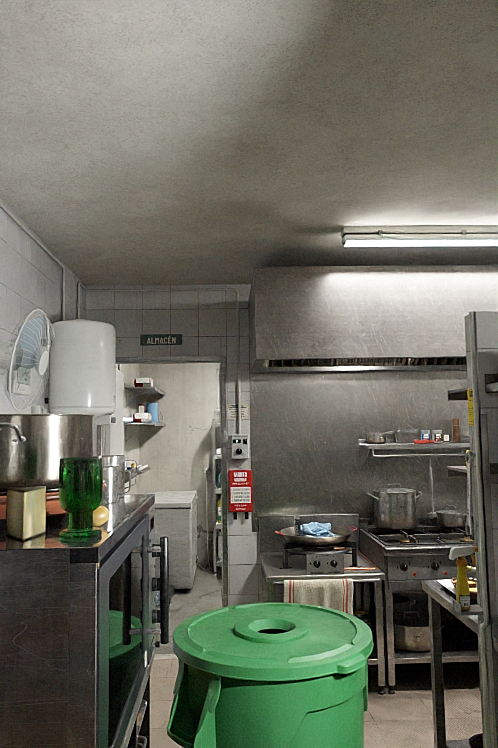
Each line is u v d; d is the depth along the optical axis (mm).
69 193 2712
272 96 1943
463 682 3770
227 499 4340
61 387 3274
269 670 1829
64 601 1109
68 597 1111
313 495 4361
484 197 2839
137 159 2381
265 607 2446
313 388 4430
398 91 1925
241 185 2653
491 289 3565
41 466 1394
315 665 1850
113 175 2528
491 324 2110
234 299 4472
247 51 1708
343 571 3632
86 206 2873
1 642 1099
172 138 2213
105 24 1585
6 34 1619
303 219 3101
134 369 6790
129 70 1790
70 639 1104
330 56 1737
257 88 1896
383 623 3946
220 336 4444
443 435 4358
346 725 1938
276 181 2616
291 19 1577
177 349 4423
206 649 1993
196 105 1990
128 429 6316
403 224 3203
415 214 3053
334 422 4414
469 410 2167
